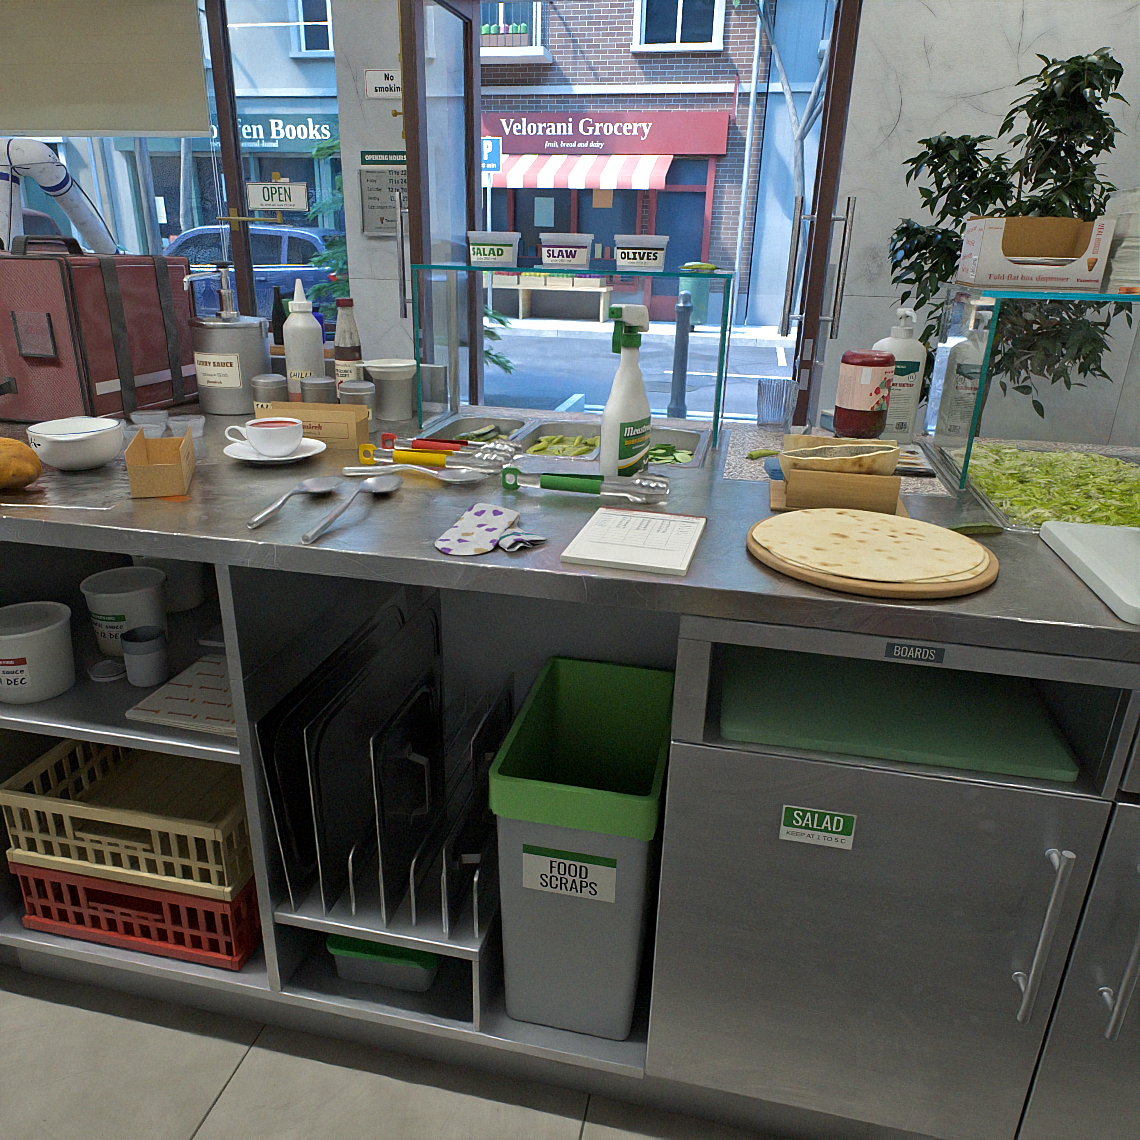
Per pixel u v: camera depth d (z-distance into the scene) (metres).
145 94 3.647
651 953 1.427
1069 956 1.023
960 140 2.549
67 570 1.528
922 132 2.956
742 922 1.102
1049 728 1.046
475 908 1.228
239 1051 1.403
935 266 2.851
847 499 1.197
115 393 1.675
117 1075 1.359
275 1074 1.365
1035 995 0.998
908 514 1.202
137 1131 1.276
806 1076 1.167
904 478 1.412
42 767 1.427
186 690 1.330
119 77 3.646
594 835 1.136
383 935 1.253
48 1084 1.343
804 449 1.229
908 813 0.998
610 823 1.113
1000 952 1.036
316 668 1.333
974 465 1.450
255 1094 1.333
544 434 1.767
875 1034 1.118
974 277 1.413
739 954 1.121
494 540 1.047
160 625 1.481
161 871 1.334
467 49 3.245
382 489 1.272
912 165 2.745
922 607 0.903
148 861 1.396
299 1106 1.316
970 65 2.863
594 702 1.471
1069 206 2.353
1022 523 1.185
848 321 3.211
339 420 1.501
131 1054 1.394
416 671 1.577
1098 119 2.514
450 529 1.103
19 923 1.459
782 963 1.111
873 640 0.936
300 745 1.303
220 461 1.413
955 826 0.991
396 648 1.470
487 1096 1.338
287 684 1.261
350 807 1.343
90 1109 1.306
